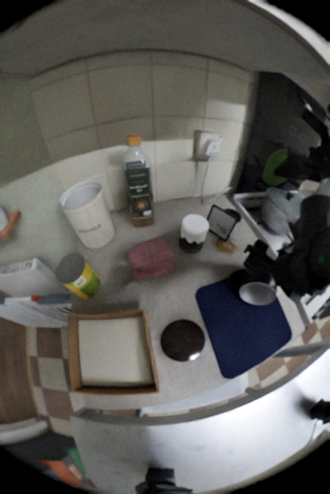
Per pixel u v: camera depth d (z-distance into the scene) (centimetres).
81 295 31.1
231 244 43.0
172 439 11.5
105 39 8.6
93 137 31.8
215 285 35.1
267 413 11.8
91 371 20.9
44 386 62.7
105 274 37.9
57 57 9.3
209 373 22.6
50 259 65.4
